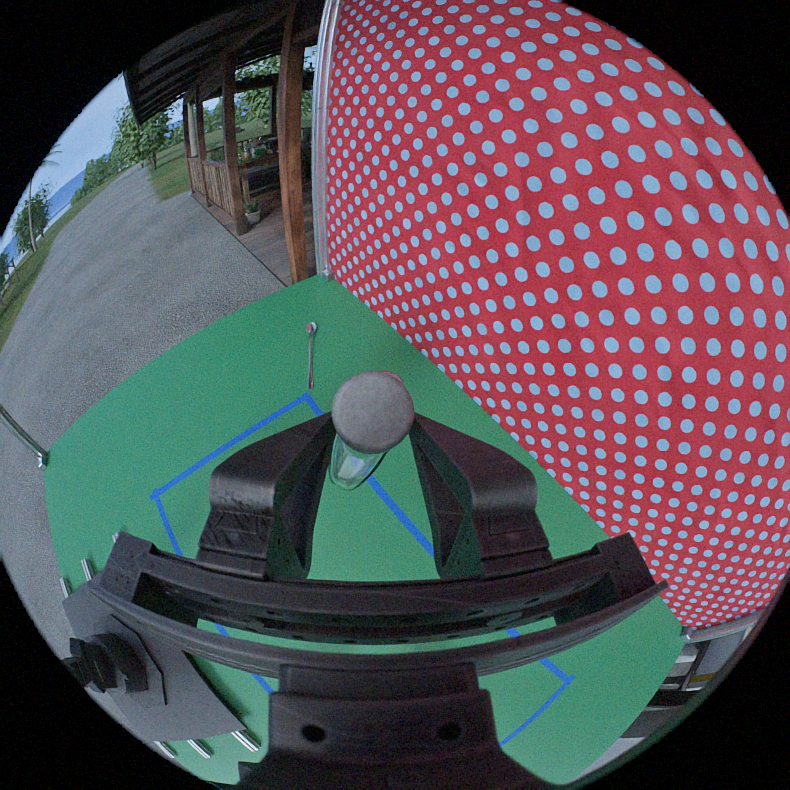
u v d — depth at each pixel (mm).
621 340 311
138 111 1090
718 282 160
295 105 936
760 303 114
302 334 688
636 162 165
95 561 302
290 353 651
